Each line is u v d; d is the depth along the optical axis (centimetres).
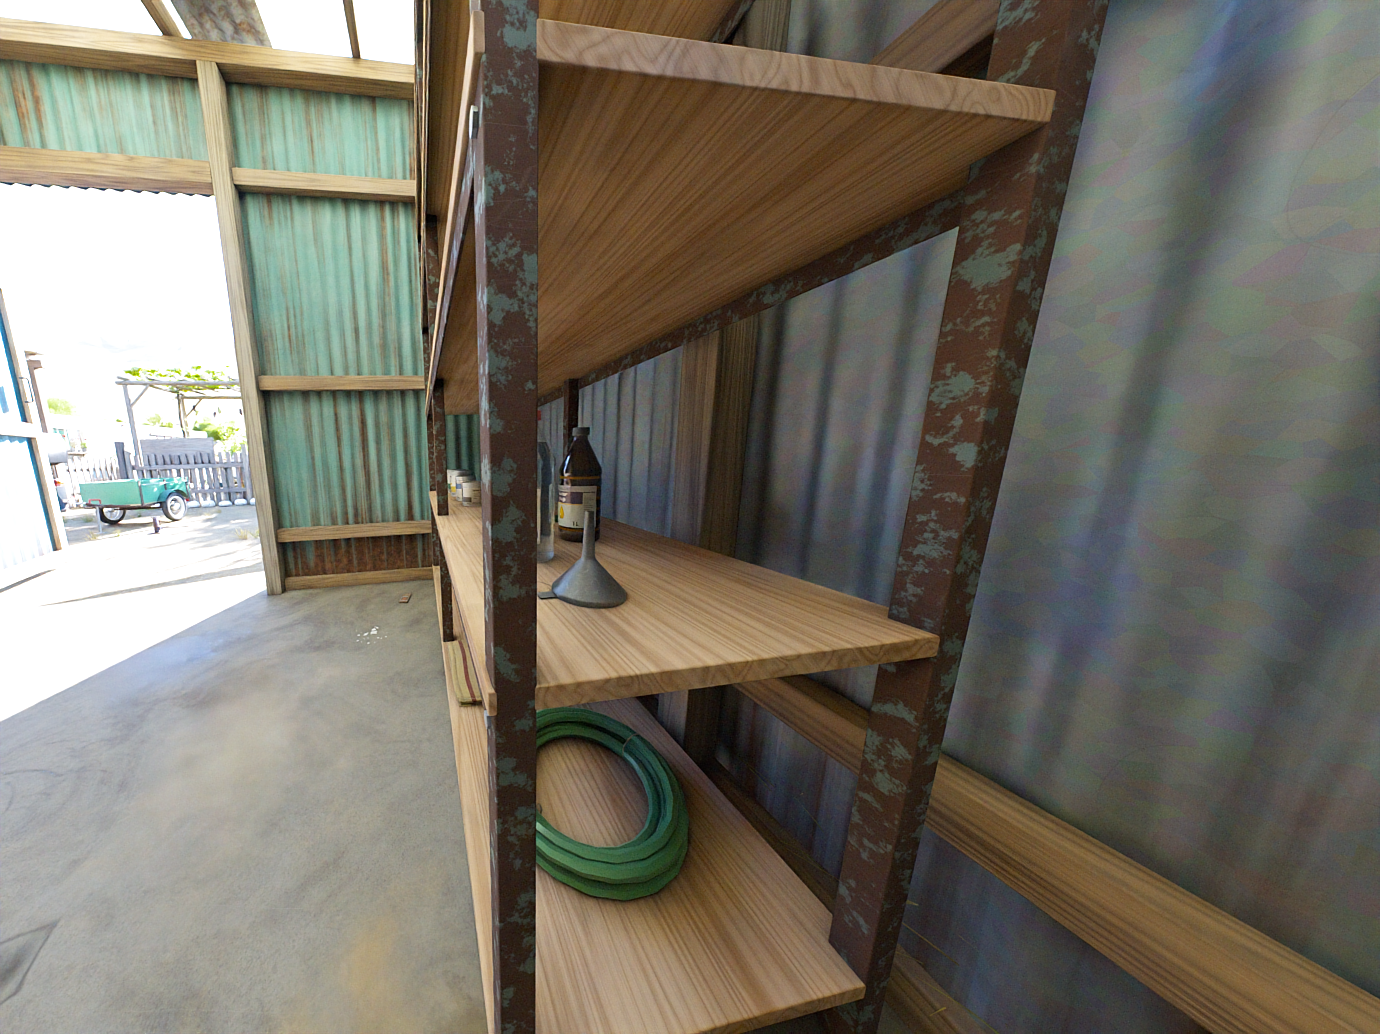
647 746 62.3
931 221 31.4
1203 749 26.7
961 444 28.5
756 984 37.3
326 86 155.7
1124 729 29.1
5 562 204.8
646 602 38.9
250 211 161.8
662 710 75.1
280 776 77.2
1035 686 33.9
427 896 55.2
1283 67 22.5
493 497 22.7
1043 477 32.5
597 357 79.2
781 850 55.3
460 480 132.6
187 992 45.9
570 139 23.9
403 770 77.6
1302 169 22.3
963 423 28.3
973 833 34.1
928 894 41.4
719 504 61.6
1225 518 25.2
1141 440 27.8
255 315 170.0
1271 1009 22.2
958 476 28.7
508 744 25.9
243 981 46.8
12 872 60.4
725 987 37.2
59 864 61.4
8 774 80.0
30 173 143.6
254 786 75.0
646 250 37.5
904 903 35.7
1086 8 23.0
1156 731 28.1
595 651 29.7
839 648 29.0
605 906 44.1
